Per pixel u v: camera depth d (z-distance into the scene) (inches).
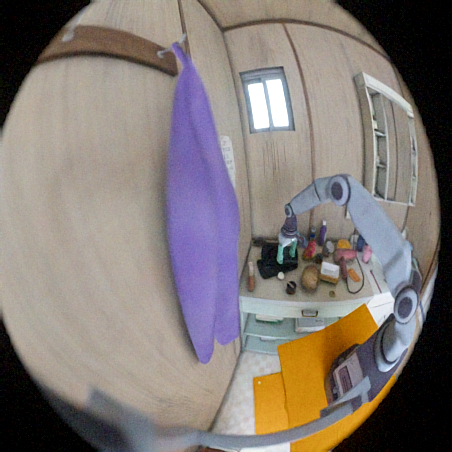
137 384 5.65
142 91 6.50
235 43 21.16
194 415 11.52
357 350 5.00
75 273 3.96
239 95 28.21
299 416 5.50
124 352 5.61
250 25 16.50
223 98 20.01
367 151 17.52
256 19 14.21
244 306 28.49
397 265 3.43
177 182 6.98
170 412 7.56
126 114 5.91
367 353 3.86
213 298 8.90
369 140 15.47
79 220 4.30
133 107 6.22
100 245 5.33
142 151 7.46
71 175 3.74
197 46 11.33
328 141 23.73
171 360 9.37
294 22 10.72
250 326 35.25
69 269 3.70
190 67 5.70
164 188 9.51
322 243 31.45
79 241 4.29
